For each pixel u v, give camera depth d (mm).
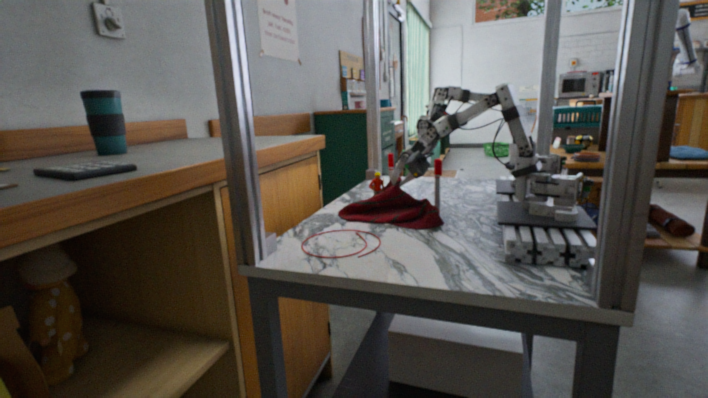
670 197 3544
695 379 1331
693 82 6403
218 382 874
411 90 5706
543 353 1493
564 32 6823
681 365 1400
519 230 679
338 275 619
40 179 593
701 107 4391
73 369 751
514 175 735
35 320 674
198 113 1476
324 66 2628
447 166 5784
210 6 581
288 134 2122
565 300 512
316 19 2480
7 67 888
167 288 856
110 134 894
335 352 1557
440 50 7558
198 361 766
